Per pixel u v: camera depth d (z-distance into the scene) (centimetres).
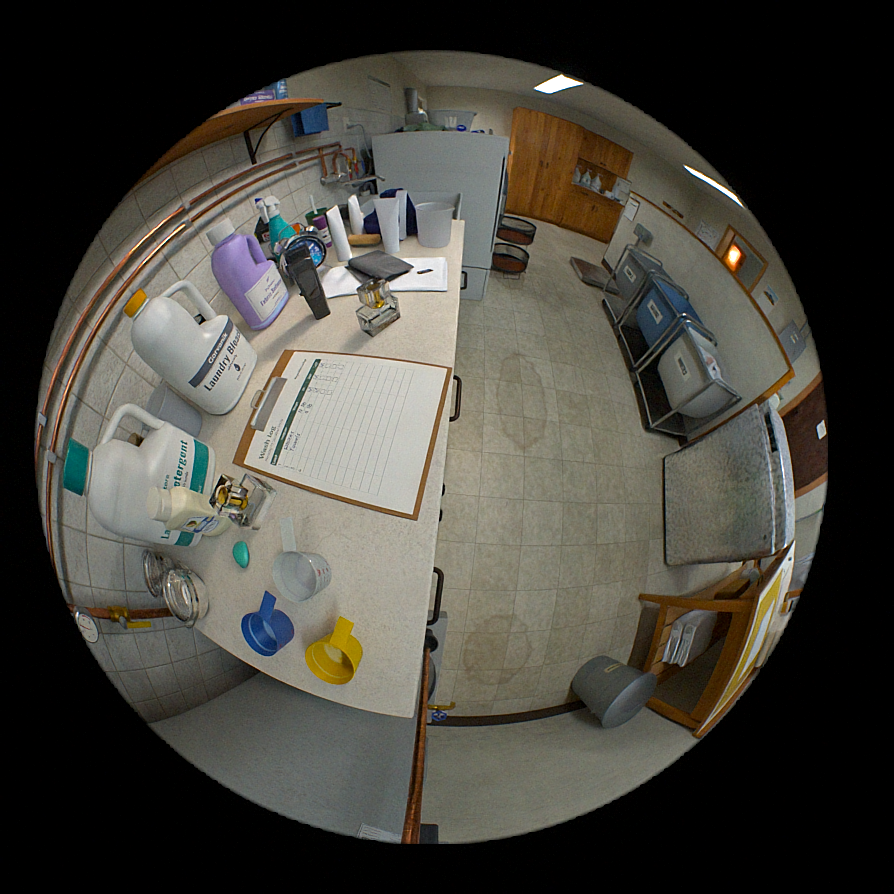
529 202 221.2
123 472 12.8
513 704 78.8
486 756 42.8
